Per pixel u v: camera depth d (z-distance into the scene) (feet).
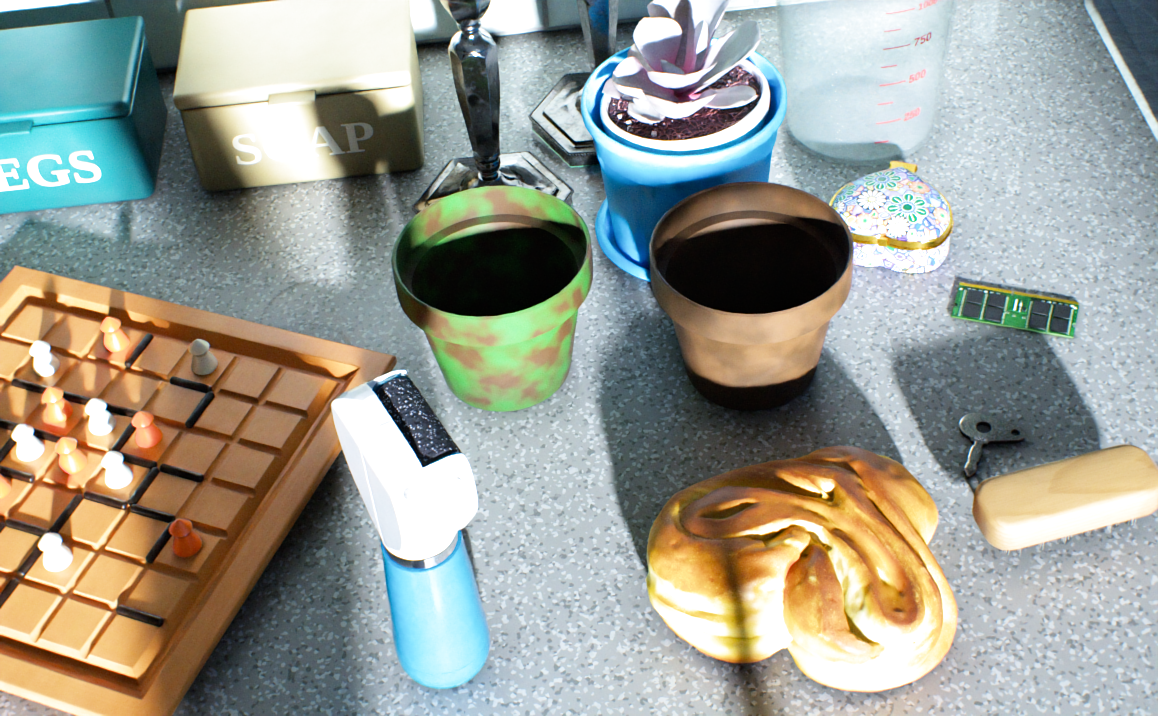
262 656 2.781
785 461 2.812
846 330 3.222
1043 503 2.746
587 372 3.193
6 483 2.994
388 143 3.605
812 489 2.768
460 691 2.703
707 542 2.680
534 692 2.692
